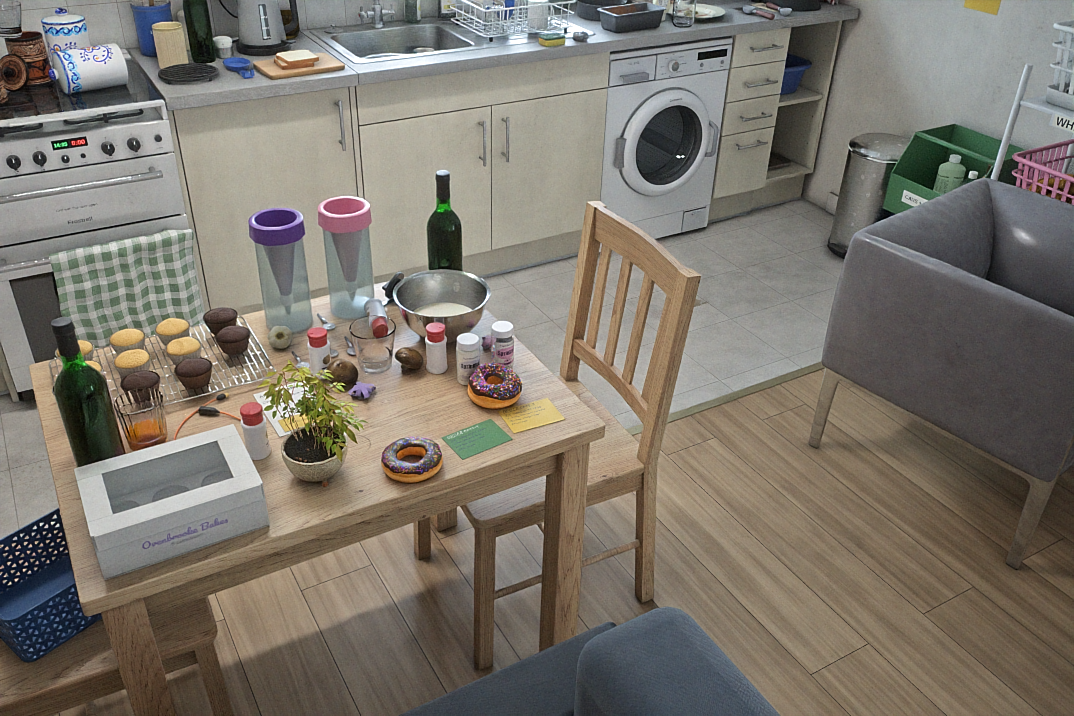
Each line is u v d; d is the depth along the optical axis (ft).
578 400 5.842
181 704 6.767
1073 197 9.669
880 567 8.096
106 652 5.317
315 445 5.074
